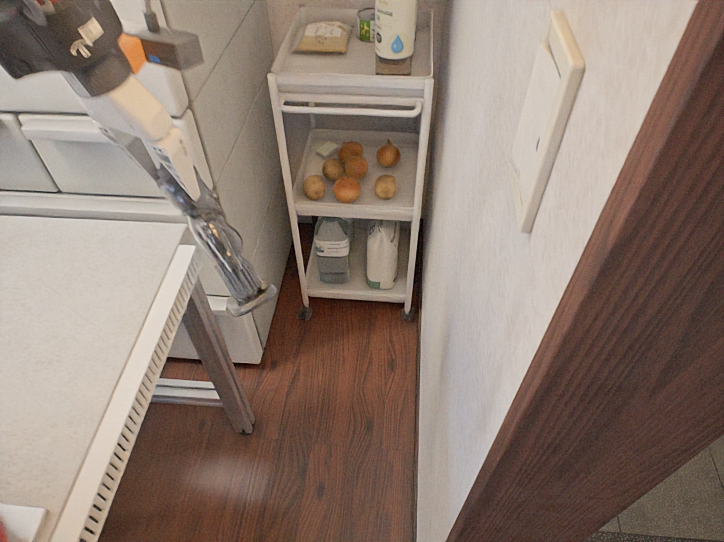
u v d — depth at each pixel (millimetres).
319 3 1372
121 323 735
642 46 191
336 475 1354
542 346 281
